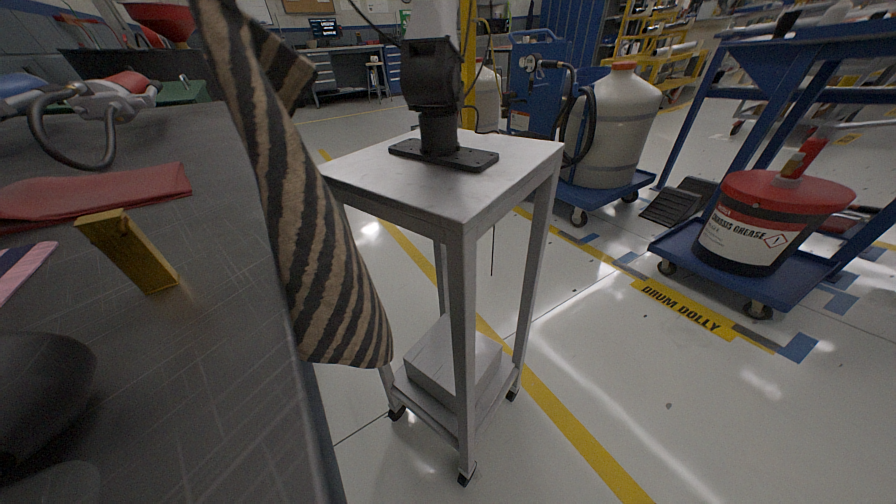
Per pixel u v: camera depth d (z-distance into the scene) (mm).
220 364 181
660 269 1500
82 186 402
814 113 2643
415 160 491
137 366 184
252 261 265
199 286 241
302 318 284
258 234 302
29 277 264
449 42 377
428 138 458
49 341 151
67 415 147
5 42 1459
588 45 6858
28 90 692
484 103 2638
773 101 1362
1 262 281
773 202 1095
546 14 7468
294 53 239
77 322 218
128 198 372
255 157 225
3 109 542
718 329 1225
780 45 1316
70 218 346
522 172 424
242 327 203
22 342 145
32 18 1754
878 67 2384
